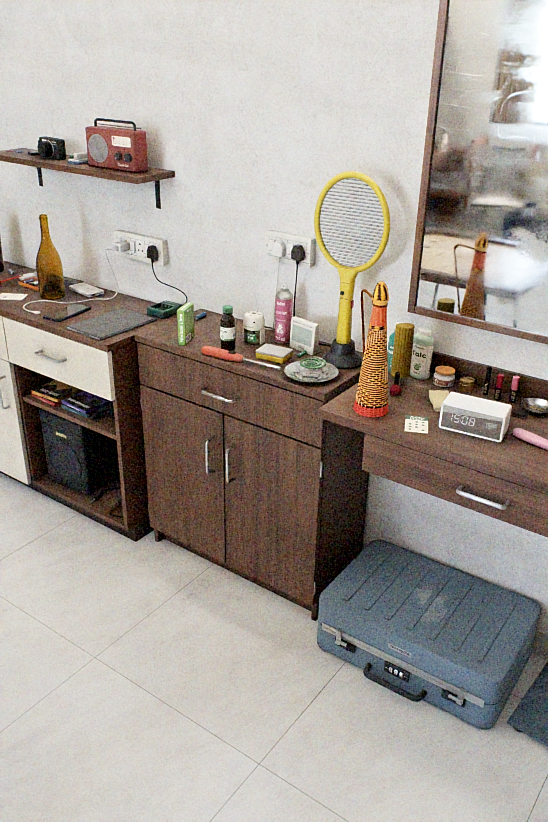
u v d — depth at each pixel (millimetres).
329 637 2171
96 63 2418
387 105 1900
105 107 2464
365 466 1859
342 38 1905
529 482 1603
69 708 2016
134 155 2305
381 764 1881
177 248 2504
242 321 2428
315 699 2060
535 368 1923
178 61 2227
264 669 2154
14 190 2896
